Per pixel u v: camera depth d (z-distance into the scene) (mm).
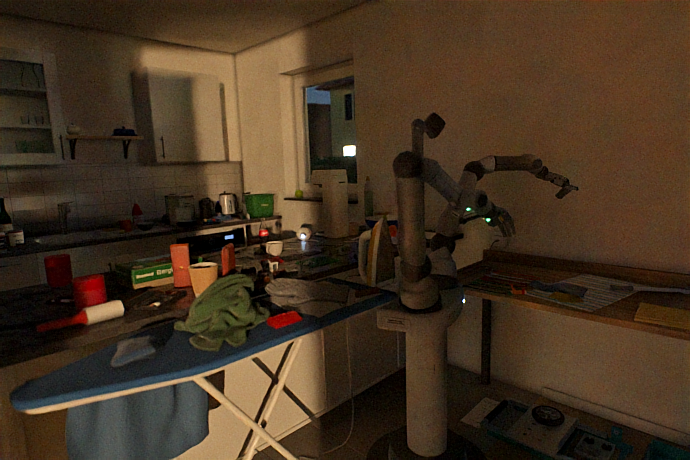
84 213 3377
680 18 1813
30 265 2687
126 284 1700
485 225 2565
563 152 2206
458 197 1502
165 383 1024
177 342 1188
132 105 3568
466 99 2542
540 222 2336
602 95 2051
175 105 3471
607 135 2059
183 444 1371
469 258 2670
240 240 3729
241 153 4326
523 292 1874
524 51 2275
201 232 3478
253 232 4328
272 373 1943
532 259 2351
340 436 2158
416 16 2704
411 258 1460
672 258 1944
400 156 1342
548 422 2088
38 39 3085
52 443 1348
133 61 3545
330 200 2613
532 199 2349
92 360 1093
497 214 1534
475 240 2625
